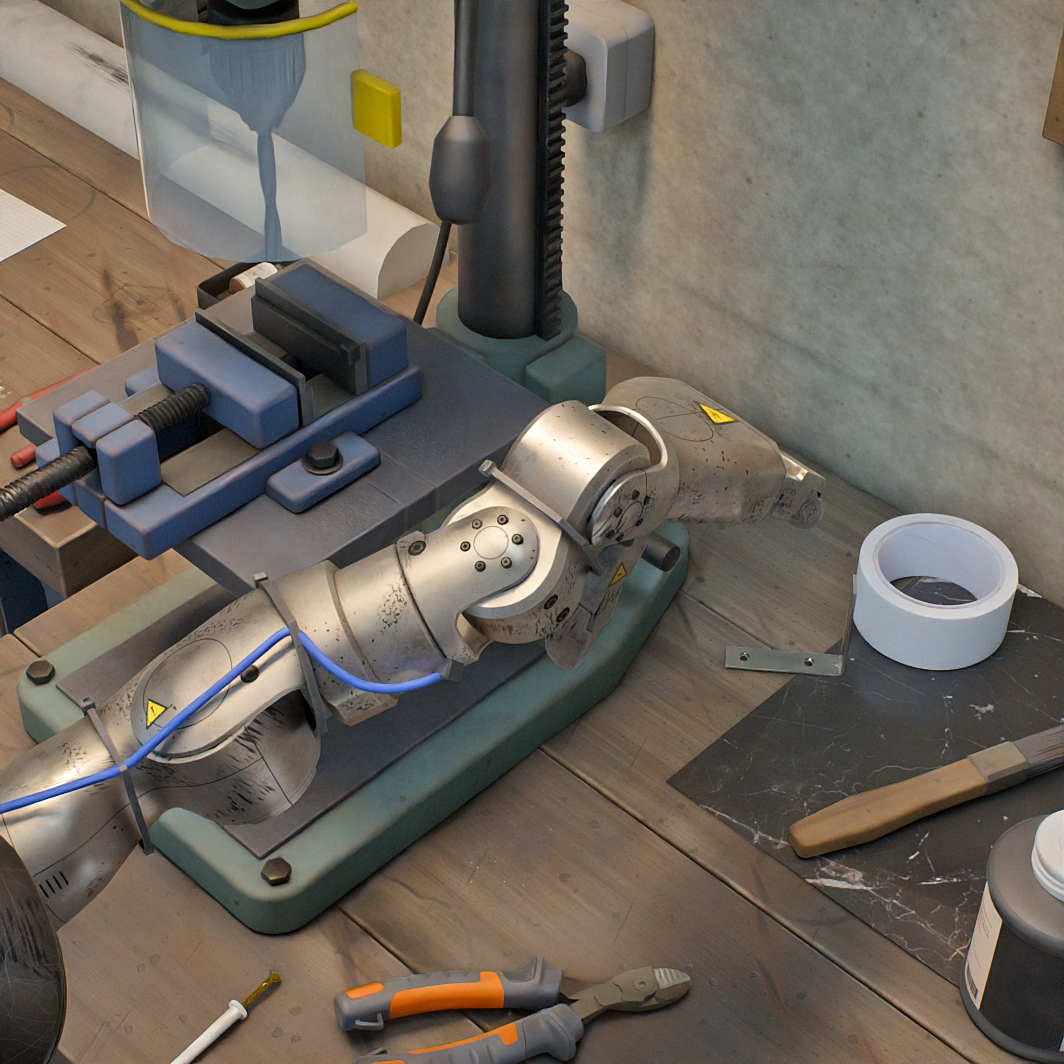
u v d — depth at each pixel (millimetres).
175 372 1070
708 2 1329
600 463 833
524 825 1200
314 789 1166
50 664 1235
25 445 1458
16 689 1234
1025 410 1304
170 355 1065
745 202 1393
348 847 1141
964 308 1299
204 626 862
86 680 1229
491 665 1242
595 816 1206
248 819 860
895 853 1185
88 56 1780
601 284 1545
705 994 1113
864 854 1184
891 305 1343
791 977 1122
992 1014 1081
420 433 1099
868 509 1416
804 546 1387
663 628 1325
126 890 1161
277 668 830
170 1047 1083
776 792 1219
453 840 1191
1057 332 1255
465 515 848
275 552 1026
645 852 1186
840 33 1263
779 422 1477
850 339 1385
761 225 1393
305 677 825
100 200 1699
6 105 1813
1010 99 1196
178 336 1074
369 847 1151
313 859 1133
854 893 1163
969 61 1204
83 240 1655
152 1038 1087
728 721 1264
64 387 1126
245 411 1036
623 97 1386
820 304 1389
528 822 1202
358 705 840
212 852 1136
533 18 1065
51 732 1212
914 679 1291
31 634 1315
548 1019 1072
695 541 1389
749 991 1114
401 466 1078
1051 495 1323
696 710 1271
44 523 1395
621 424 894
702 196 1421
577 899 1160
